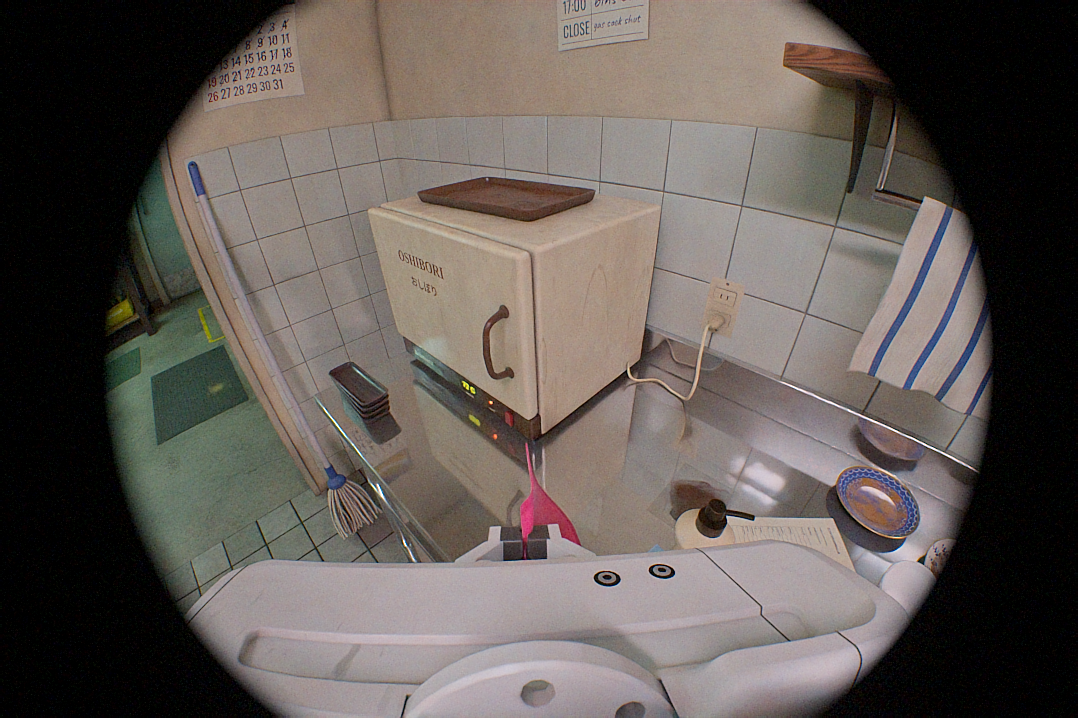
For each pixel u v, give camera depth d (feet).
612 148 2.467
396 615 0.314
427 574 0.380
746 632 0.294
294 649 0.268
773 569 0.371
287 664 0.250
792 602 0.315
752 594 0.334
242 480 5.412
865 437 2.035
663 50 1.974
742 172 1.996
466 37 2.856
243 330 3.816
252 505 5.056
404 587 0.356
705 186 2.171
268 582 0.344
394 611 0.319
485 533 1.832
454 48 2.994
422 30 3.140
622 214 2.069
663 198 2.387
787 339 2.221
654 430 2.377
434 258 2.061
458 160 3.584
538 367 2.003
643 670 0.234
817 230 1.863
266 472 5.557
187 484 5.283
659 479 2.074
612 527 1.848
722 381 2.573
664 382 2.767
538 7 2.332
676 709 0.215
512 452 2.251
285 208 3.670
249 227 3.490
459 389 2.742
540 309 1.808
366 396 2.452
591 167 2.641
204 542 4.510
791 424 2.343
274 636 0.279
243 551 4.469
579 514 1.911
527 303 1.730
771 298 2.188
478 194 2.509
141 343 8.948
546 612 0.323
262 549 4.516
